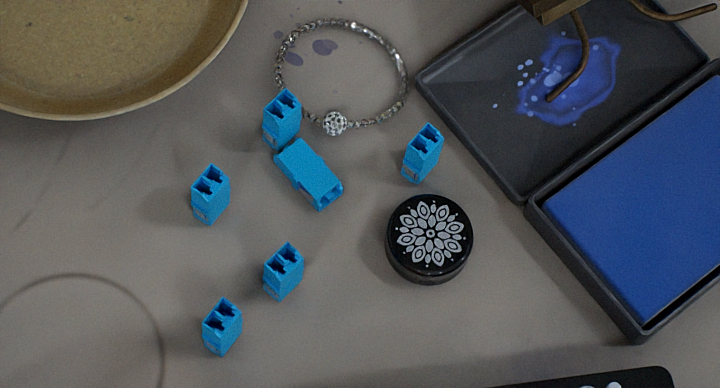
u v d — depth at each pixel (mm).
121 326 556
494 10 621
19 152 580
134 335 555
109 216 573
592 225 570
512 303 571
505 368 560
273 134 572
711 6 614
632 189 578
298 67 604
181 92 596
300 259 542
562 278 576
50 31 596
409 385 555
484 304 570
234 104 595
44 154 581
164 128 589
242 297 564
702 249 570
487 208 585
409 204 567
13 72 588
